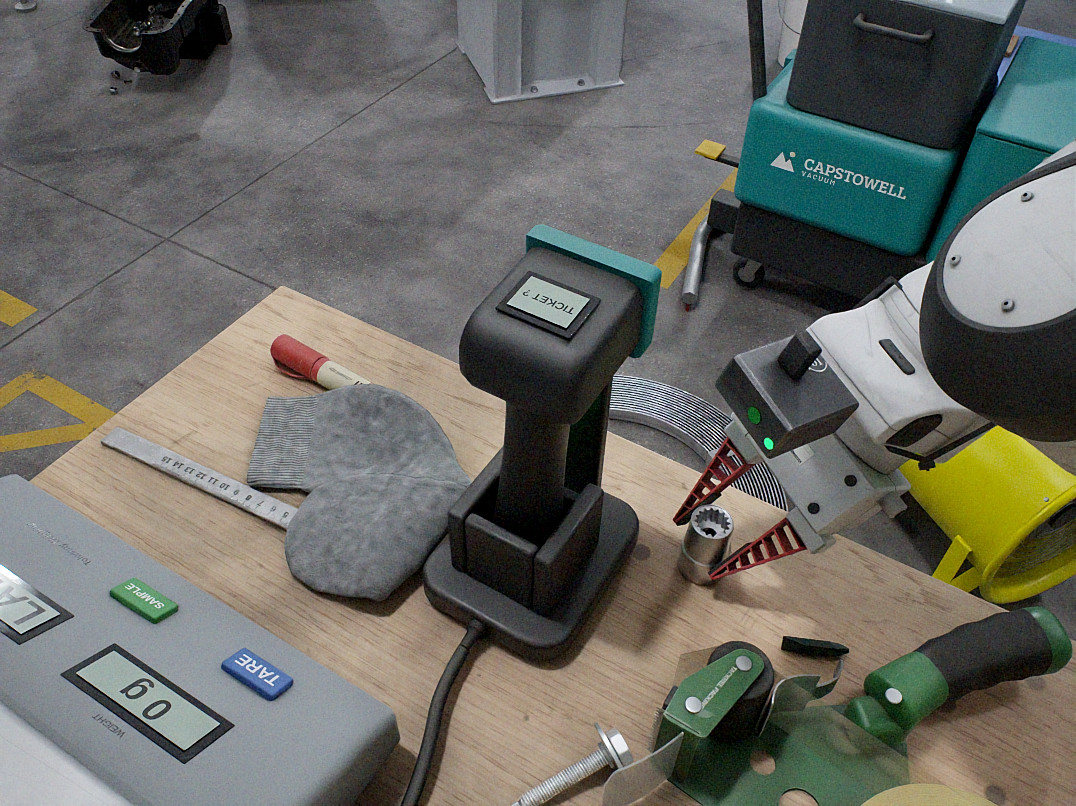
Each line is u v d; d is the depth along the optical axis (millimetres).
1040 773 484
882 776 479
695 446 1815
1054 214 310
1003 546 1341
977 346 320
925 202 1748
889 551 1670
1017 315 307
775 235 1991
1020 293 307
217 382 673
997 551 1354
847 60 1678
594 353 413
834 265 1960
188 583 505
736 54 3055
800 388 380
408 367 688
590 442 541
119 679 432
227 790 393
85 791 355
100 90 2789
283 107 2742
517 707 503
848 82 1702
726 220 2239
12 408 1867
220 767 403
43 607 461
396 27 3140
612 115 2753
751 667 458
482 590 529
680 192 2472
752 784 475
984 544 1399
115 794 355
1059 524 1445
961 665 479
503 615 518
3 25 3082
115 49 2633
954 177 1836
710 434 1817
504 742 489
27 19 3118
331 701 453
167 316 2074
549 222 2362
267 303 736
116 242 2262
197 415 649
